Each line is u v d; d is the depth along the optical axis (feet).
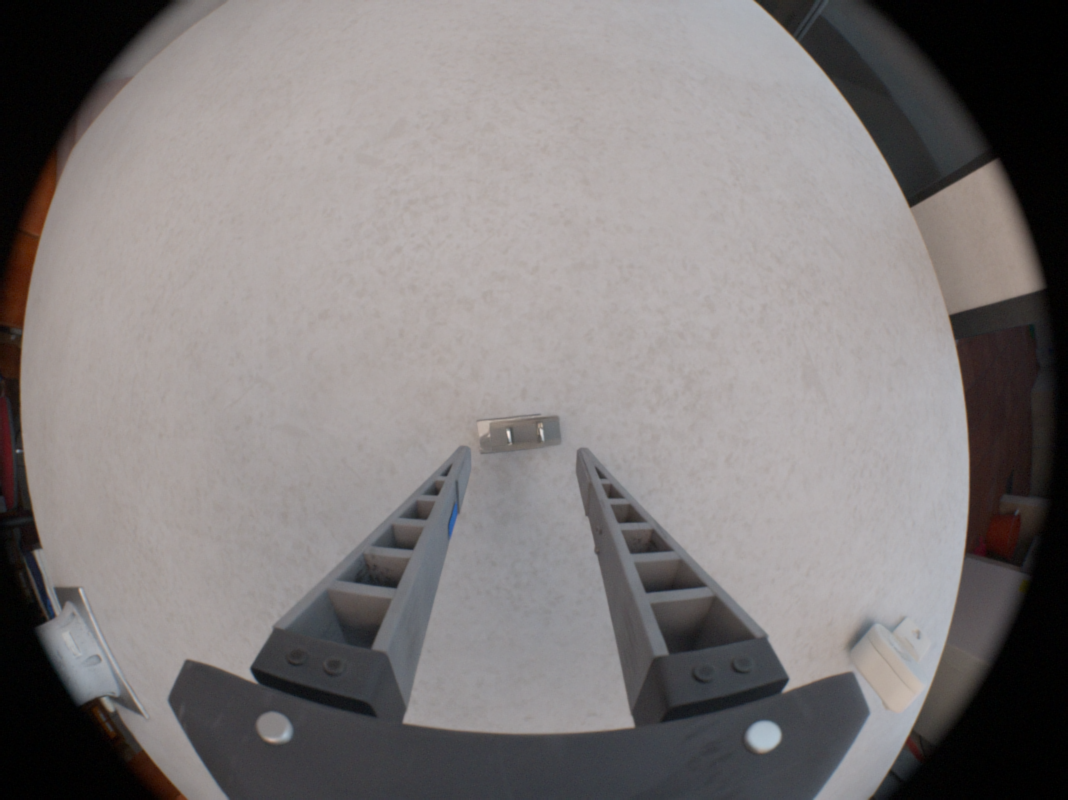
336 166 0.778
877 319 0.769
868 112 1.271
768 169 0.779
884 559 0.751
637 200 0.775
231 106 0.789
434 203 0.774
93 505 0.752
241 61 0.798
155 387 0.763
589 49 0.790
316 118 0.783
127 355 0.766
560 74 0.786
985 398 3.185
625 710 0.743
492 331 0.766
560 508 0.757
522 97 0.783
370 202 0.774
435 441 0.760
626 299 0.768
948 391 0.764
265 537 0.754
